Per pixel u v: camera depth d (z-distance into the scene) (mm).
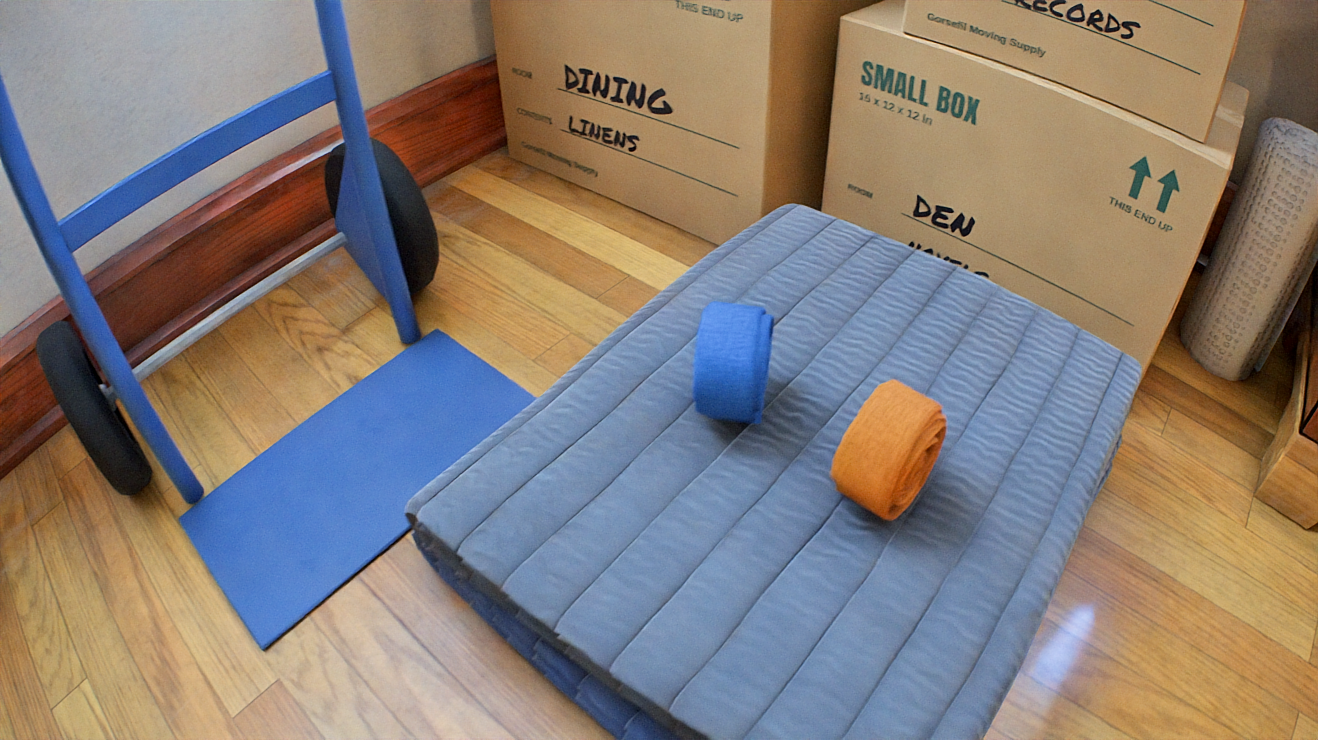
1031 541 501
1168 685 541
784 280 696
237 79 774
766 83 757
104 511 653
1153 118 574
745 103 790
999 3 600
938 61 673
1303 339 715
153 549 626
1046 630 588
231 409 759
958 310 672
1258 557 623
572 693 513
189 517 650
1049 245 710
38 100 566
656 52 822
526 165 1103
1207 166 548
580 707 543
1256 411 762
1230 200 872
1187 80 531
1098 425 575
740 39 742
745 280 695
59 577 591
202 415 752
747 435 571
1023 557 492
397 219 758
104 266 730
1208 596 598
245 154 837
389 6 893
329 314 868
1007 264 757
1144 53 543
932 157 744
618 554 497
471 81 1053
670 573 488
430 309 870
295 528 648
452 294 889
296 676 552
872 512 520
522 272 916
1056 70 607
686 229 968
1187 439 732
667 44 805
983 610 466
